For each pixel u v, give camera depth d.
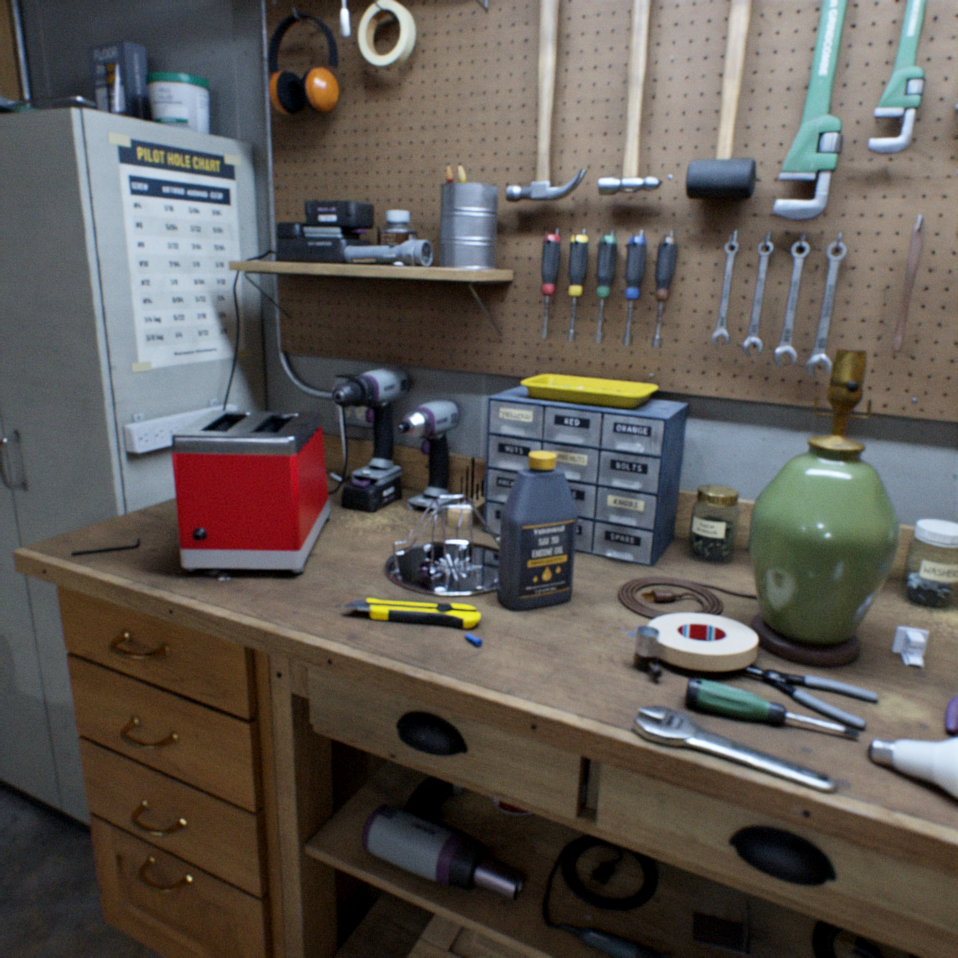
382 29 1.369
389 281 1.493
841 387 0.879
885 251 1.100
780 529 0.895
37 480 1.512
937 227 1.064
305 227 1.411
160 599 1.059
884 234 1.095
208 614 1.020
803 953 0.988
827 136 1.056
